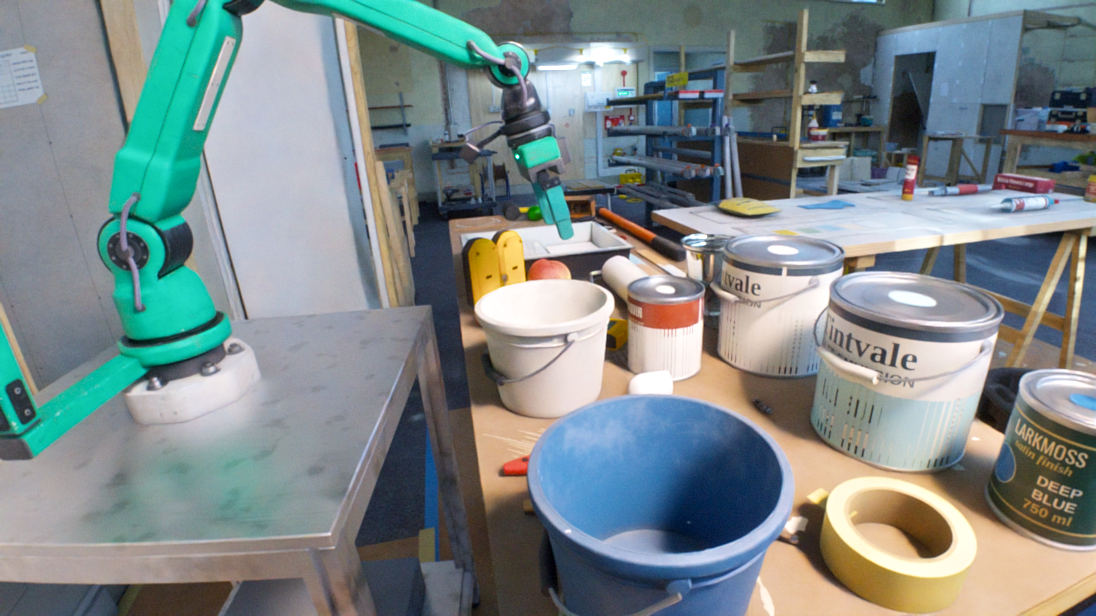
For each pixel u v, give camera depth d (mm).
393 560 1071
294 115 2337
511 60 604
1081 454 343
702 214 1944
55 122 1746
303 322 917
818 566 383
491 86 7400
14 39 1610
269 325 911
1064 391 389
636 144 8263
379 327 878
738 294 665
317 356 776
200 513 452
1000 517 407
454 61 608
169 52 509
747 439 356
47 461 524
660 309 637
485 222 1758
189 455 539
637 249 1328
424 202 7602
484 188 7881
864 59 8765
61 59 1684
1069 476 352
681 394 641
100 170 1847
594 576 279
